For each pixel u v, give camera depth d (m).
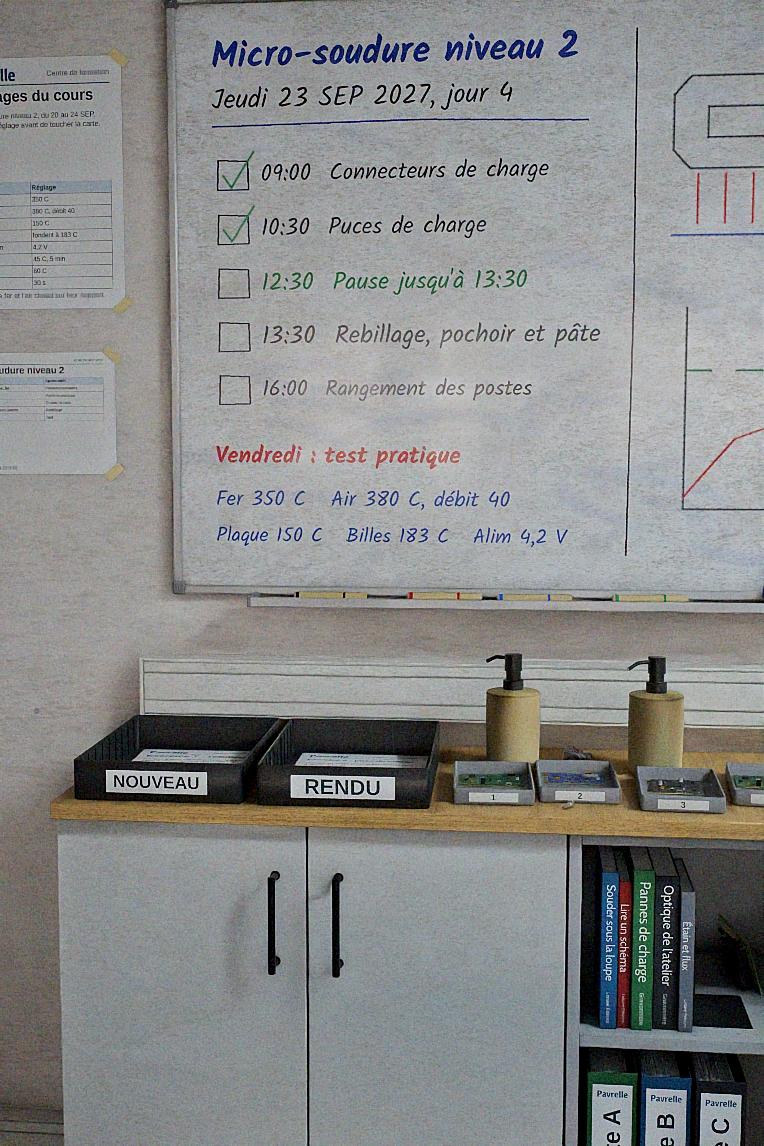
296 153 2.305
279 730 2.313
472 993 1.995
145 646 2.429
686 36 2.223
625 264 2.268
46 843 2.484
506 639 2.362
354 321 2.323
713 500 2.291
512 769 2.165
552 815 1.946
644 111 2.241
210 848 2.015
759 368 2.262
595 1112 2.027
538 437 2.310
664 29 2.225
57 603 2.438
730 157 2.234
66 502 2.418
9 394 2.408
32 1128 2.493
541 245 2.279
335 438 2.346
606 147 2.253
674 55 2.228
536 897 1.972
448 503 2.337
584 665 2.310
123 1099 2.068
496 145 2.270
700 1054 2.107
